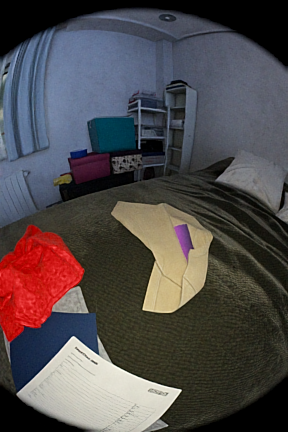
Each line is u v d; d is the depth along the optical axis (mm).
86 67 612
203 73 648
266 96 326
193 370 104
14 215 1055
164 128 1368
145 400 59
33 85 390
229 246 305
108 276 263
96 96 935
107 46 452
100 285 245
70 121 987
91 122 913
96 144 1034
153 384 89
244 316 164
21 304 149
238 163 646
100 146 992
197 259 273
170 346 149
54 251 254
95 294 228
